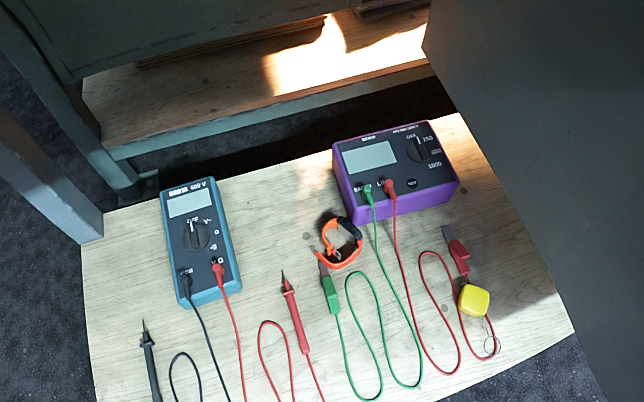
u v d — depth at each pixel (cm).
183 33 56.9
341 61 77.4
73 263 79.1
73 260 79.4
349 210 59.5
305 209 62.4
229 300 55.9
